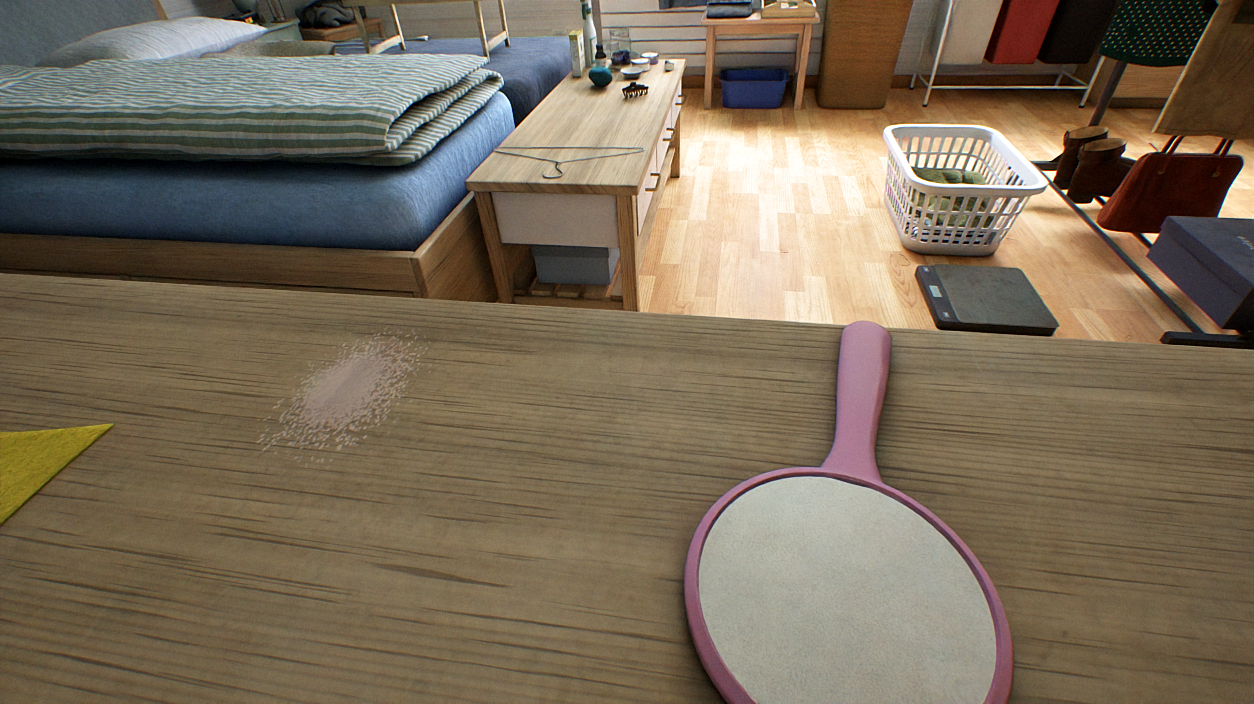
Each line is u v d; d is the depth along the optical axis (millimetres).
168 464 282
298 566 235
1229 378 294
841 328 343
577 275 1529
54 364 351
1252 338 1248
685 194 2287
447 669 201
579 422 292
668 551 233
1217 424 271
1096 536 229
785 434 279
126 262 1344
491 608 217
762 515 232
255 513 257
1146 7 1527
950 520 238
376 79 1364
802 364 319
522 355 337
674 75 1983
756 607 203
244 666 204
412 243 1252
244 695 197
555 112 1708
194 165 1332
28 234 1376
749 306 1660
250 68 1494
